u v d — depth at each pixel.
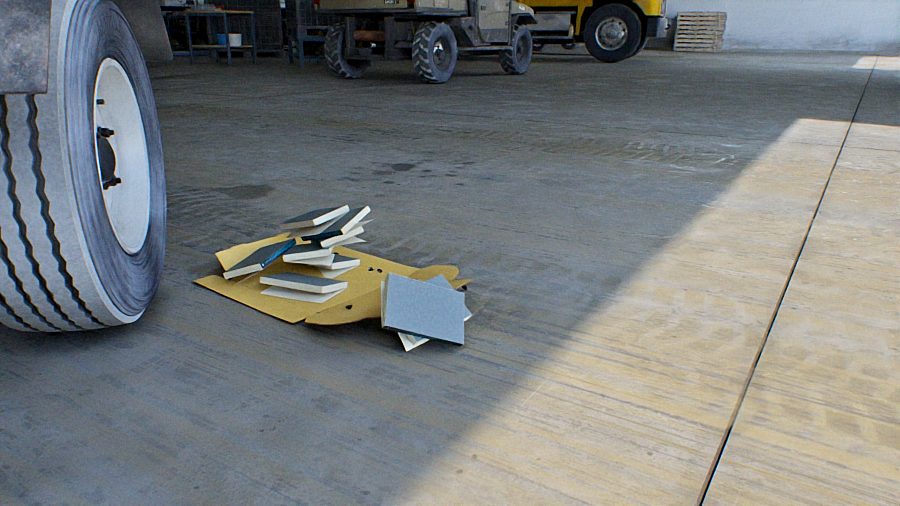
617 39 12.100
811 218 2.143
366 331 1.320
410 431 0.992
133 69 1.375
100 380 1.130
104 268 1.094
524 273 1.641
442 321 1.245
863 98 6.065
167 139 3.574
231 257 1.620
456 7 7.414
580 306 1.447
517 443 0.965
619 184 2.599
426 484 0.877
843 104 5.548
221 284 1.545
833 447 0.961
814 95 6.321
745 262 1.730
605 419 1.027
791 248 1.844
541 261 1.727
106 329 1.321
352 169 2.843
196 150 3.259
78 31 1.046
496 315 1.398
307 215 1.693
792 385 1.129
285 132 3.844
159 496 0.851
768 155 3.232
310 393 1.094
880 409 1.059
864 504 0.846
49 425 1.001
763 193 2.471
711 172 2.833
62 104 0.986
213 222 2.053
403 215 2.145
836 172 2.850
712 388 1.118
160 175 1.536
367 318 1.379
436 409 1.050
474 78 8.230
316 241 1.622
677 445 0.963
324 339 1.285
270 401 1.070
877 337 1.309
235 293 1.495
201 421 1.014
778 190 2.519
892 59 15.017
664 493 0.863
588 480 0.887
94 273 1.078
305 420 1.019
